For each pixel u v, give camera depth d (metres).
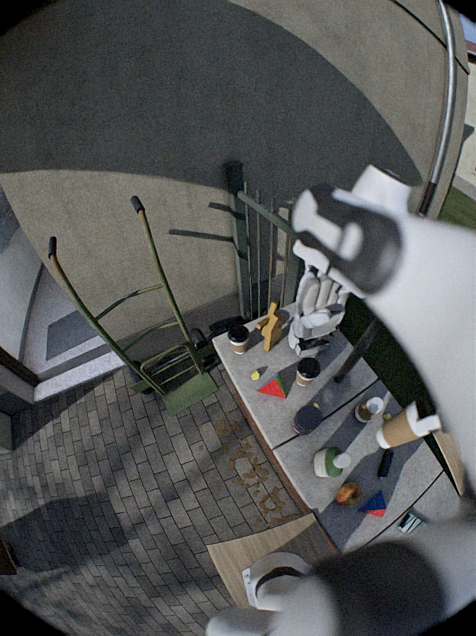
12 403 1.201
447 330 0.082
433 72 0.651
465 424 0.058
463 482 0.060
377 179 0.262
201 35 0.412
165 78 0.533
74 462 1.122
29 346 1.780
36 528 0.644
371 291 0.135
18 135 0.376
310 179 1.215
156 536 0.858
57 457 1.121
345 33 0.464
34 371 1.592
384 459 0.490
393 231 0.115
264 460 1.199
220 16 0.342
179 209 1.022
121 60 0.387
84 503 0.930
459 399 0.066
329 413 0.619
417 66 0.627
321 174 1.216
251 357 0.757
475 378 0.058
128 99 0.540
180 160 0.846
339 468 0.387
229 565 0.335
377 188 0.269
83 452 1.184
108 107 0.526
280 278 1.749
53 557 0.505
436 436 0.495
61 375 1.581
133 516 0.933
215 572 0.708
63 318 1.996
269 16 0.373
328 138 1.033
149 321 1.444
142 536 0.845
